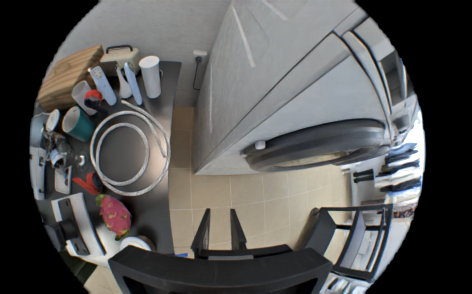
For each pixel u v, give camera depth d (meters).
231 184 1.131
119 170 0.287
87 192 0.229
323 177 1.587
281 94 0.129
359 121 0.150
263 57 0.155
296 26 0.087
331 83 0.086
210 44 0.565
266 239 1.097
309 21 0.069
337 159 0.423
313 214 1.283
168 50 0.559
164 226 0.293
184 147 1.078
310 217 1.343
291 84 0.113
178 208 0.940
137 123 0.334
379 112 0.111
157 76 0.298
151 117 0.343
